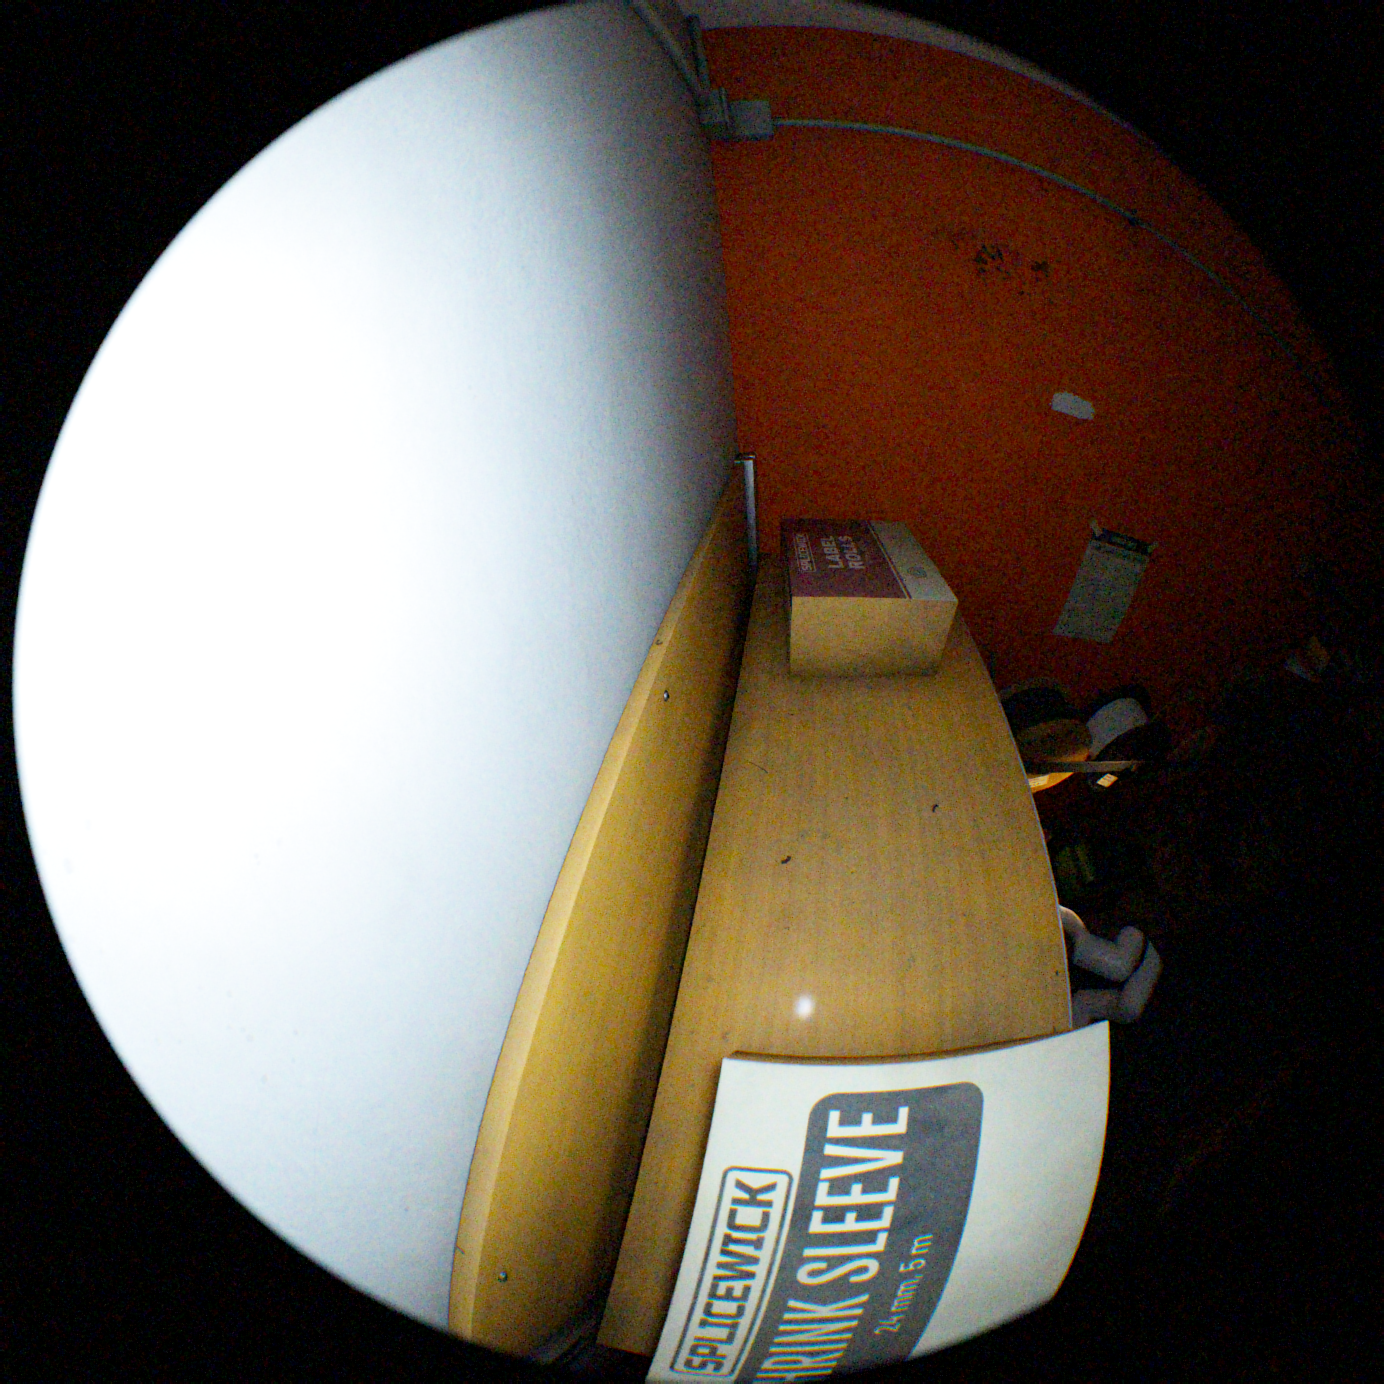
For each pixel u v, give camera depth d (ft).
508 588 0.471
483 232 0.247
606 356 0.615
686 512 1.258
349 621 0.257
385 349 0.216
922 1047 0.743
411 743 0.333
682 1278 0.176
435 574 0.350
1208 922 3.458
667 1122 0.671
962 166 0.729
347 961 0.221
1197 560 1.803
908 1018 0.811
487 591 0.432
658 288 0.782
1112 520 1.941
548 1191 0.309
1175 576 1.978
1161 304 0.760
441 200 0.167
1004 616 2.687
